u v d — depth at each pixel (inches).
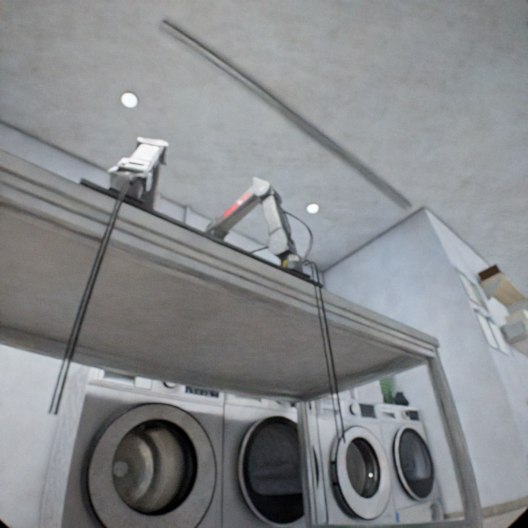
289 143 98.09
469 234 134.91
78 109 86.12
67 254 25.06
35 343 37.50
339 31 73.05
